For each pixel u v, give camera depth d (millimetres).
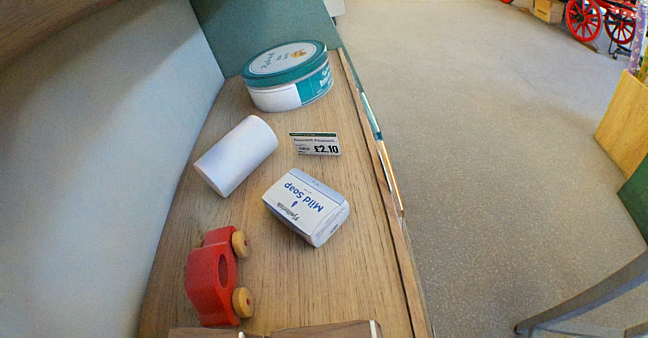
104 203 246
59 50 183
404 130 1198
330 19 599
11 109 124
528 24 1942
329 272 257
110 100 277
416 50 1788
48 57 168
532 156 910
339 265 260
